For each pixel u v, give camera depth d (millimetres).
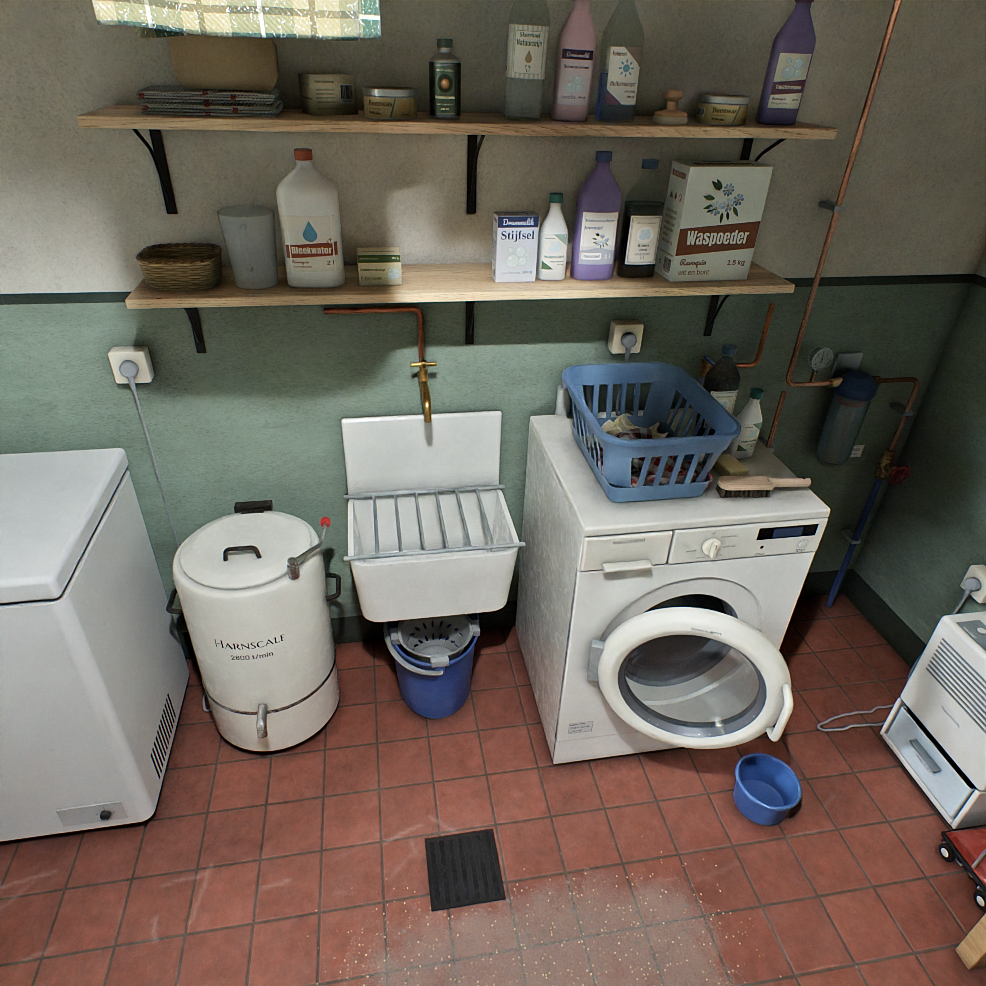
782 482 1622
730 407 1816
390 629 2012
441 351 1837
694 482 1608
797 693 2225
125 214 1536
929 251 1923
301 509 2031
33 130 1425
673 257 1608
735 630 1526
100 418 1778
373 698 2156
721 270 1644
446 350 1838
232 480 1940
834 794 1925
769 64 1453
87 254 1566
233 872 1697
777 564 1667
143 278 1532
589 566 1560
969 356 2022
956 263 1958
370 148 1547
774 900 1680
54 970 1512
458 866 1723
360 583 1782
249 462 1919
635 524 1522
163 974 1510
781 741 2068
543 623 1962
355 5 696
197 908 1625
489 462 2027
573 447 1805
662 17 1506
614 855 1760
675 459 1681
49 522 1463
